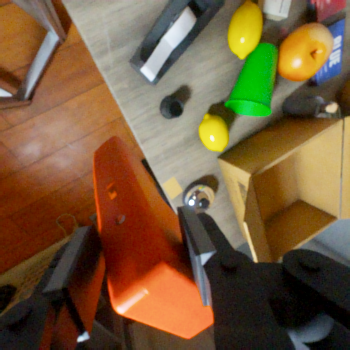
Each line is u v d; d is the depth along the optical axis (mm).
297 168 543
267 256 423
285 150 370
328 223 506
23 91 870
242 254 57
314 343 52
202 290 66
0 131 1005
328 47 347
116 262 82
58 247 1243
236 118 431
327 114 506
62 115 1070
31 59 947
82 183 1239
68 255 72
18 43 914
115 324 1100
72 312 61
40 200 1190
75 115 1091
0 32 885
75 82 1036
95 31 295
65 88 1031
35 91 994
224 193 497
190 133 407
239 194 440
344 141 401
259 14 319
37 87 991
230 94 405
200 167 445
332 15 419
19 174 1102
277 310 50
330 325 50
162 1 309
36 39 928
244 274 51
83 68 1026
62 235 1318
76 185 1230
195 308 88
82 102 1080
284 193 571
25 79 858
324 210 535
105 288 1415
